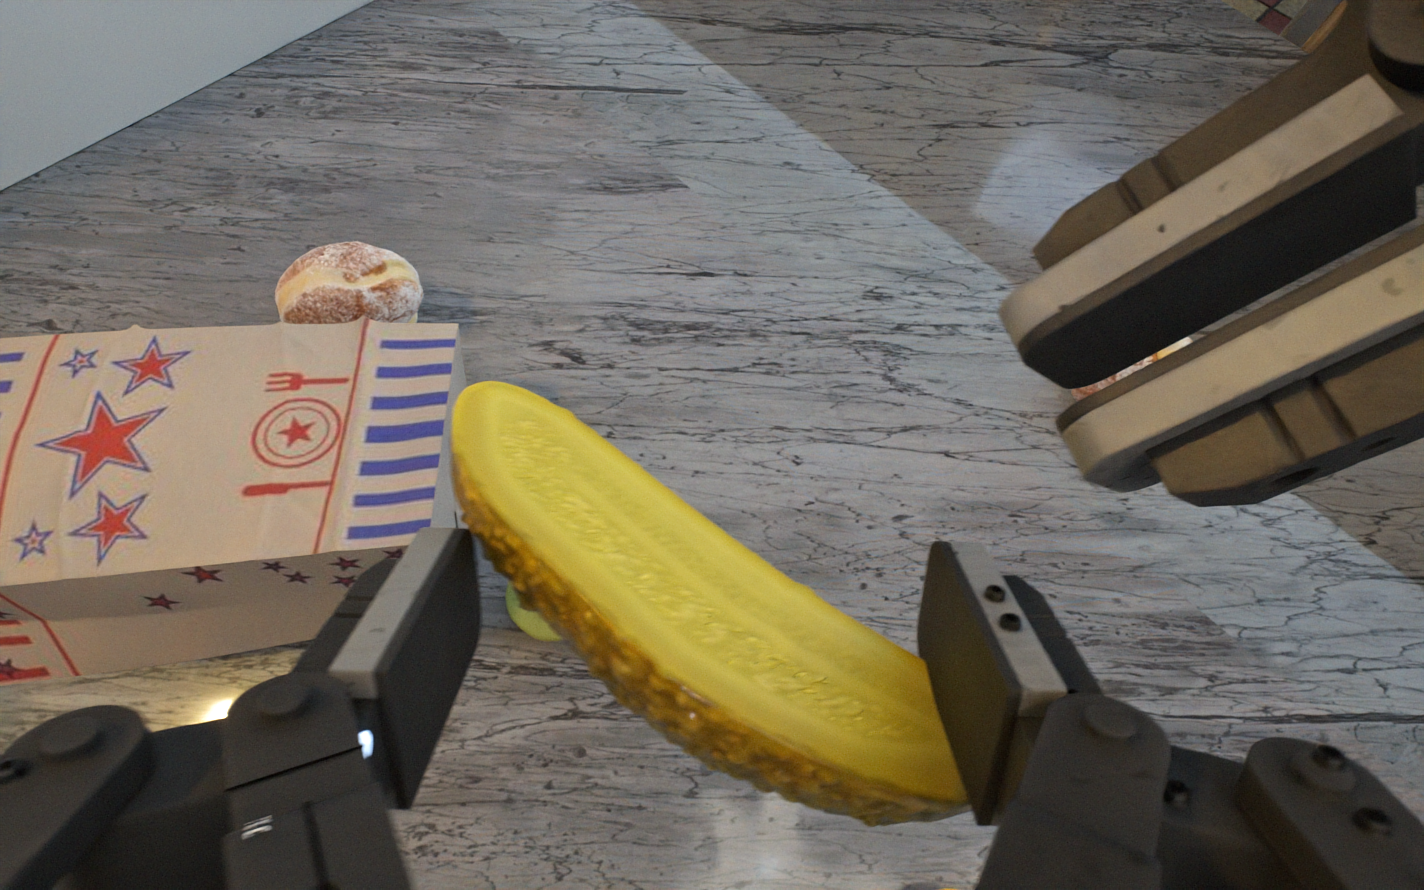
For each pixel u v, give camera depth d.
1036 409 0.612
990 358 0.627
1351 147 0.073
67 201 0.639
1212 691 0.533
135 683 0.498
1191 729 0.522
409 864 0.467
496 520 0.124
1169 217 0.081
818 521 0.566
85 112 0.642
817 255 0.658
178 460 0.456
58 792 0.077
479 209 0.658
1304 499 0.594
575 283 0.634
